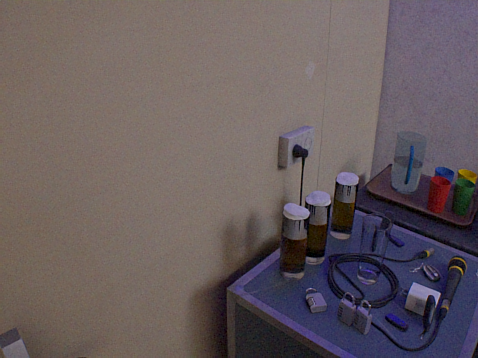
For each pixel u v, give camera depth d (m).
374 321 0.803
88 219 0.702
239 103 0.957
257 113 1.025
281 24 1.003
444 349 0.722
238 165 1.020
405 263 0.986
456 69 1.433
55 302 0.682
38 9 0.522
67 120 0.617
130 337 0.866
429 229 1.176
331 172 1.483
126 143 0.728
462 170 1.341
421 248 1.046
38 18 0.526
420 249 1.042
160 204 0.839
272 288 0.899
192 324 1.043
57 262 0.668
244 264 1.169
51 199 0.630
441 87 1.497
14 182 0.567
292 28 1.046
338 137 1.453
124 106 0.702
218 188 0.980
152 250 0.855
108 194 0.725
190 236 0.944
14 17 0.495
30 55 0.534
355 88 1.465
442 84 1.491
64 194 0.648
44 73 0.562
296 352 0.800
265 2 0.929
